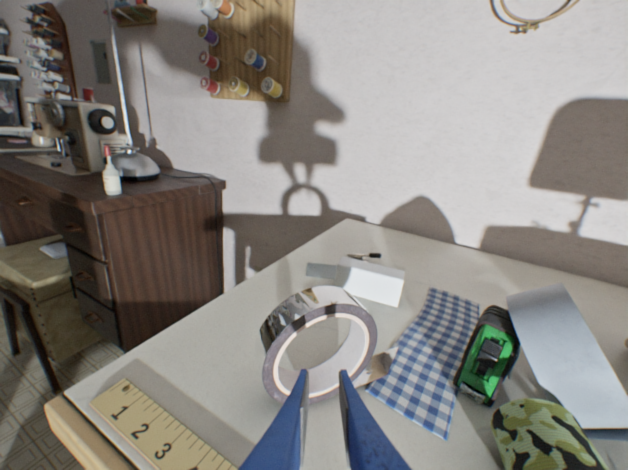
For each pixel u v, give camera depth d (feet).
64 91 4.134
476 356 0.821
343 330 1.081
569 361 0.671
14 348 3.577
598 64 1.540
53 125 3.013
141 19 3.028
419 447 0.702
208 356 0.905
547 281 1.640
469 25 1.760
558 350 0.688
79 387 0.766
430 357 0.988
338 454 0.669
